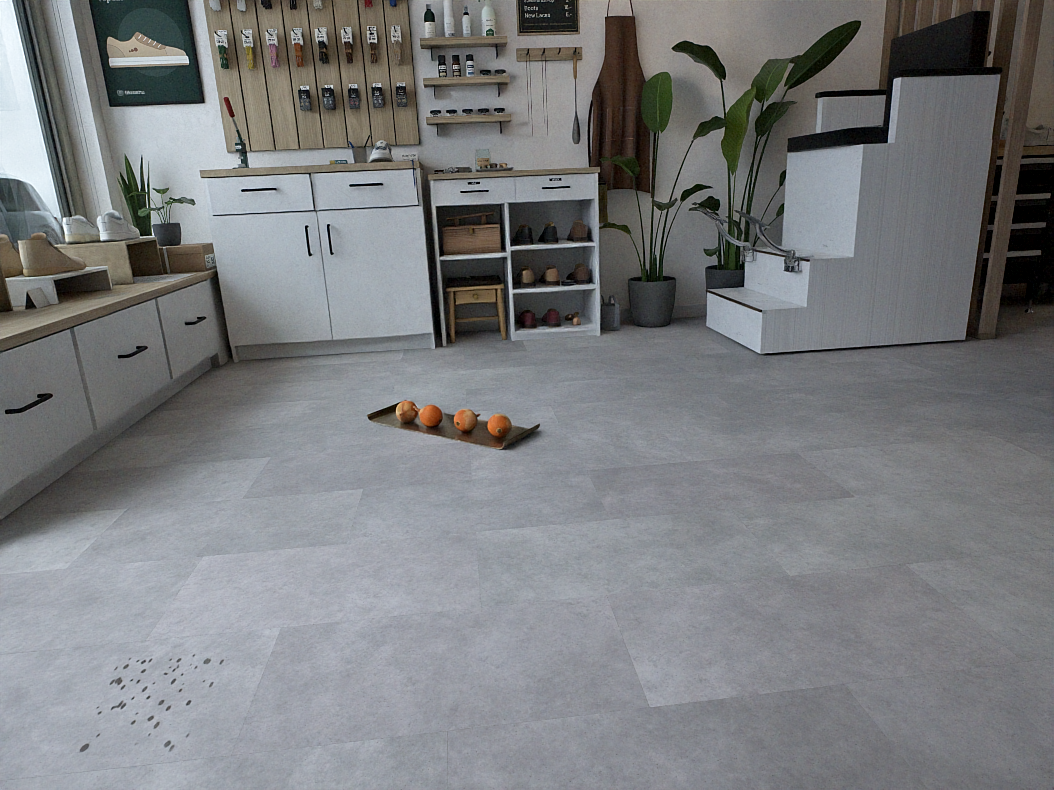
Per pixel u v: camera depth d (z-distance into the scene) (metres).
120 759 0.960
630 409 2.373
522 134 3.595
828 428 2.108
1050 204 3.483
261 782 0.913
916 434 2.026
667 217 3.799
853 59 3.668
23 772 0.944
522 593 1.318
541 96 3.553
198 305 3.009
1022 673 1.045
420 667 1.123
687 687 1.051
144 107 3.368
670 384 2.647
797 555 1.405
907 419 2.153
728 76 3.624
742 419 2.222
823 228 3.137
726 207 3.819
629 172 3.504
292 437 2.247
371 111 3.466
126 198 3.323
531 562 1.426
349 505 1.730
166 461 2.085
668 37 3.538
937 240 2.937
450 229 3.417
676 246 3.850
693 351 3.149
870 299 2.979
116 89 3.319
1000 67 2.750
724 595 1.281
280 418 2.450
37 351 1.843
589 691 1.052
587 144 3.644
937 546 1.414
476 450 2.061
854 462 1.849
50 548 1.576
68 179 3.273
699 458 1.924
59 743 0.994
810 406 2.318
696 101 3.642
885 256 2.932
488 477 1.861
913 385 2.496
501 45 3.432
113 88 3.317
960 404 2.269
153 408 2.631
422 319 3.373
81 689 1.105
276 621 1.264
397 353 3.381
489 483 1.823
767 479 1.769
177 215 3.524
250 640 1.212
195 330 2.955
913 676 1.051
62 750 0.981
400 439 2.183
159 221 3.522
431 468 1.940
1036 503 1.575
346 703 1.050
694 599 1.273
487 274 3.771
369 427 2.311
